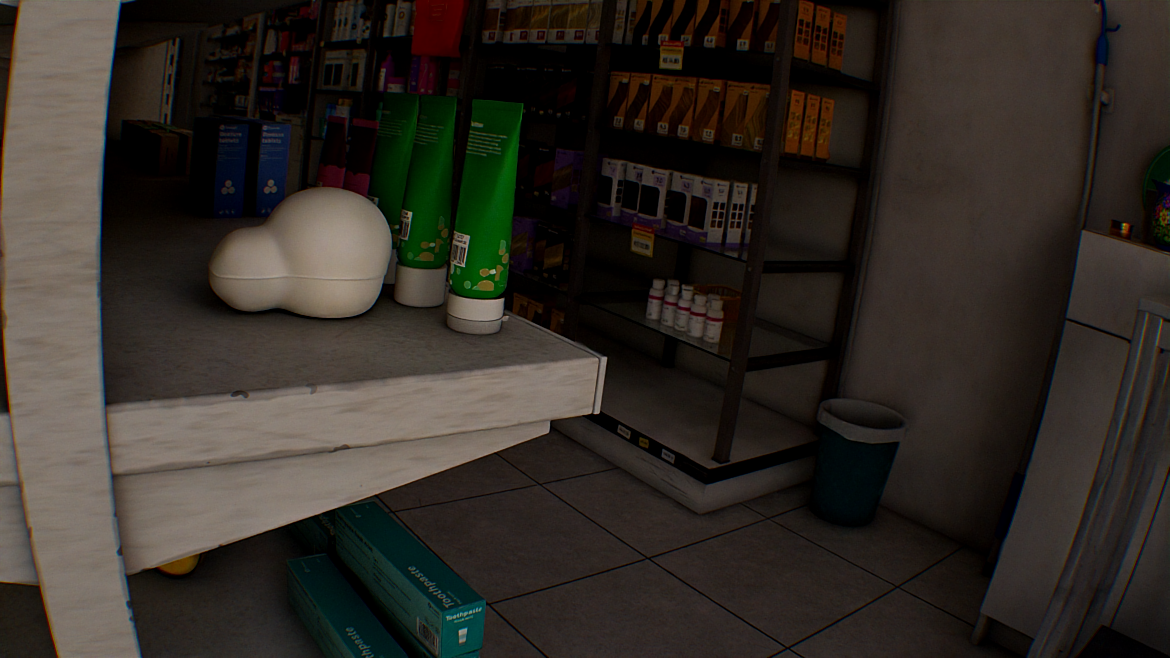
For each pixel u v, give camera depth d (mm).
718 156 2572
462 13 2885
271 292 484
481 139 503
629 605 1604
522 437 495
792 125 1921
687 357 2737
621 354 2848
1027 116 1764
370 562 646
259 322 483
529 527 1873
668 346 2748
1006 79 1796
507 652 1403
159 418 346
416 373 433
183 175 1168
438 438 458
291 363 421
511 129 483
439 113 539
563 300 3234
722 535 1939
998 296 1880
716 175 2585
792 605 1652
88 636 337
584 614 1555
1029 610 1394
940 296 2015
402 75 4209
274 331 470
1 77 1532
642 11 2207
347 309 501
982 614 1501
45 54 266
